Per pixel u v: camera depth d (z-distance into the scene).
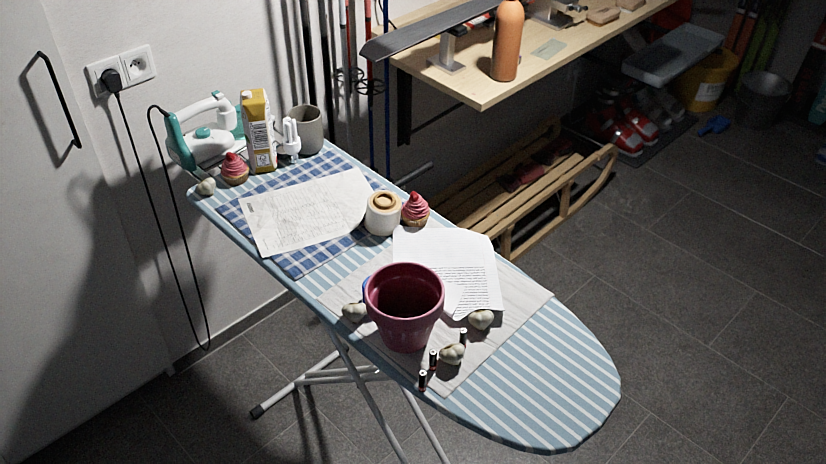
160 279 2.004
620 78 3.097
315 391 2.209
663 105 3.367
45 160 1.557
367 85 2.016
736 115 3.391
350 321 1.322
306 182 1.629
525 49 2.139
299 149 1.656
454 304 1.352
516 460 2.045
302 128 1.646
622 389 2.238
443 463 1.830
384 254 1.459
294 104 2.042
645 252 2.714
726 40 3.539
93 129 1.625
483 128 2.864
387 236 1.502
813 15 3.339
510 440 1.143
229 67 1.813
